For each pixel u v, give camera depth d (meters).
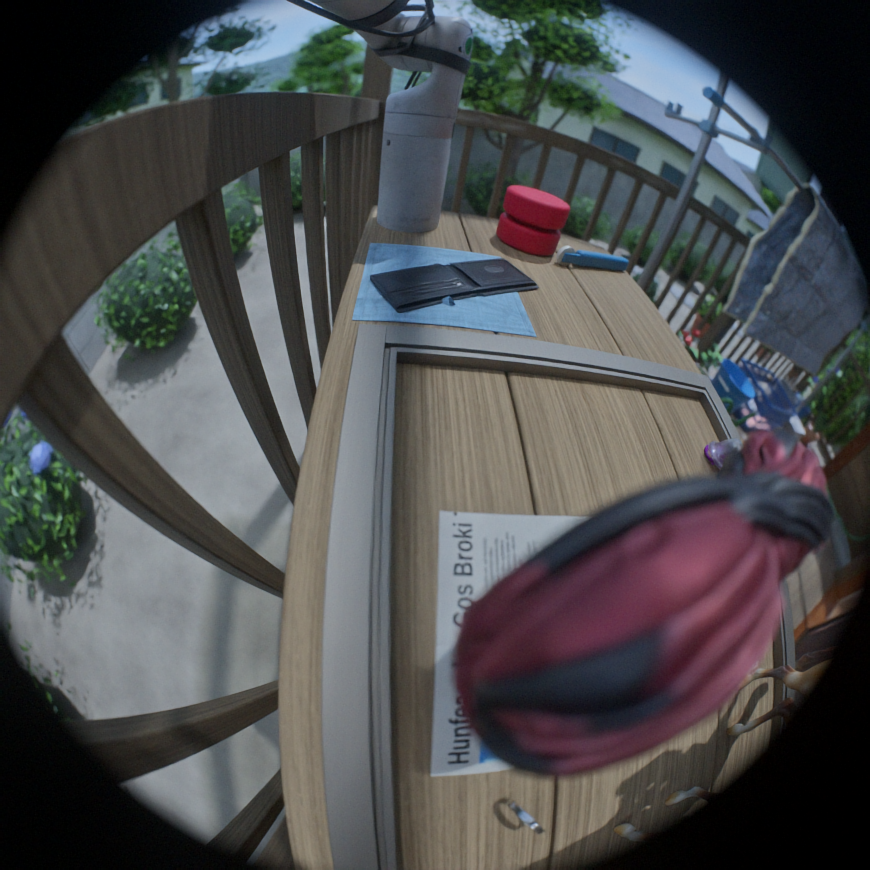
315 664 0.133
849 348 0.784
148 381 1.606
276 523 1.279
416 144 0.304
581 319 0.333
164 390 1.583
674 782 0.080
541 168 0.808
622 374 0.269
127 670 0.744
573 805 0.086
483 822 0.083
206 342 1.836
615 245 1.015
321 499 0.186
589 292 0.379
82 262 0.055
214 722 0.124
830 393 1.610
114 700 0.625
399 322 0.285
